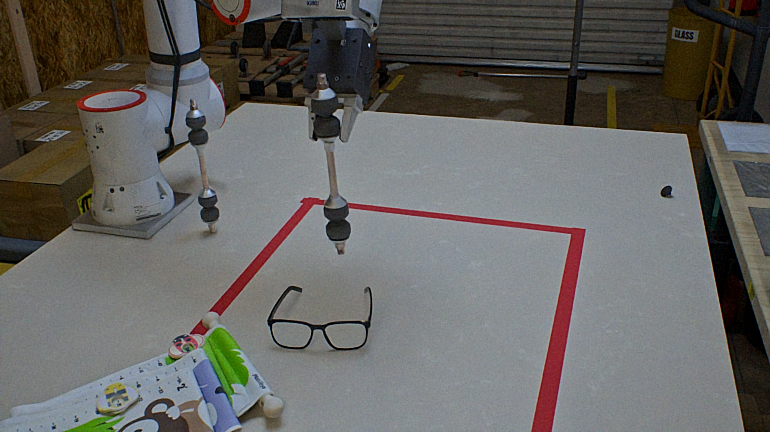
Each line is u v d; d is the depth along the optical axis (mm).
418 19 5311
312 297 1119
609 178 1475
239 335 1038
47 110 2957
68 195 2082
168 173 1560
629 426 857
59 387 948
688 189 1420
